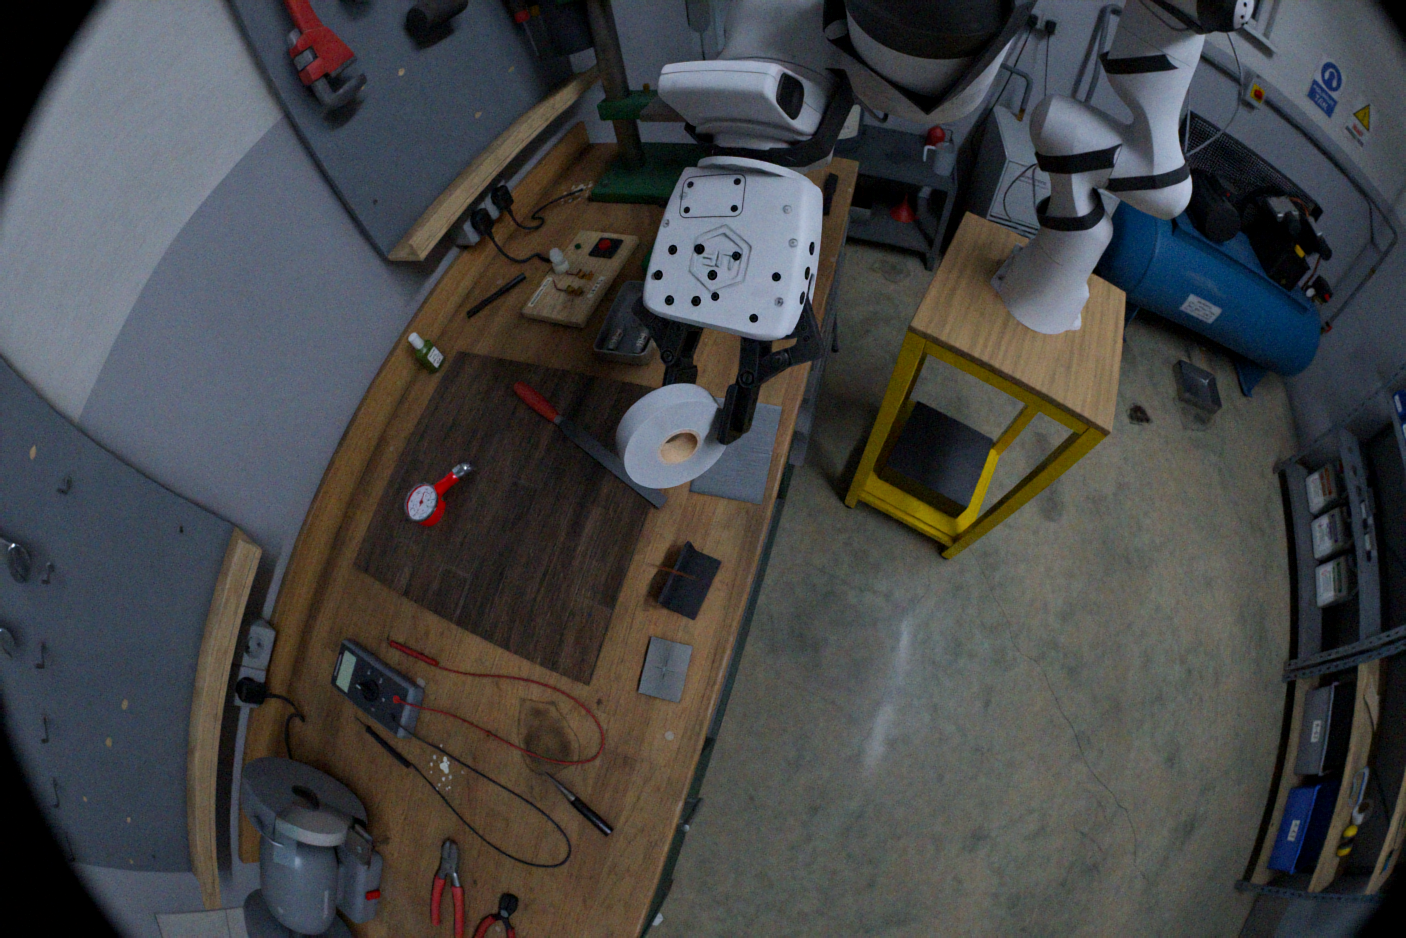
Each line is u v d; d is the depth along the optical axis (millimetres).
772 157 255
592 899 409
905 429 1353
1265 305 1155
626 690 531
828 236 832
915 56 177
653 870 430
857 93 258
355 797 420
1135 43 280
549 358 751
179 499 326
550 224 913
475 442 688
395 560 611
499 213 813
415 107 538
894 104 247
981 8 129
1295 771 696
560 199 910
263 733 445
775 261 261
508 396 720
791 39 213
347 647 522
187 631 326
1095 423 648
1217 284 1228
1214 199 1033
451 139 644
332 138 422
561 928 386
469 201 657
